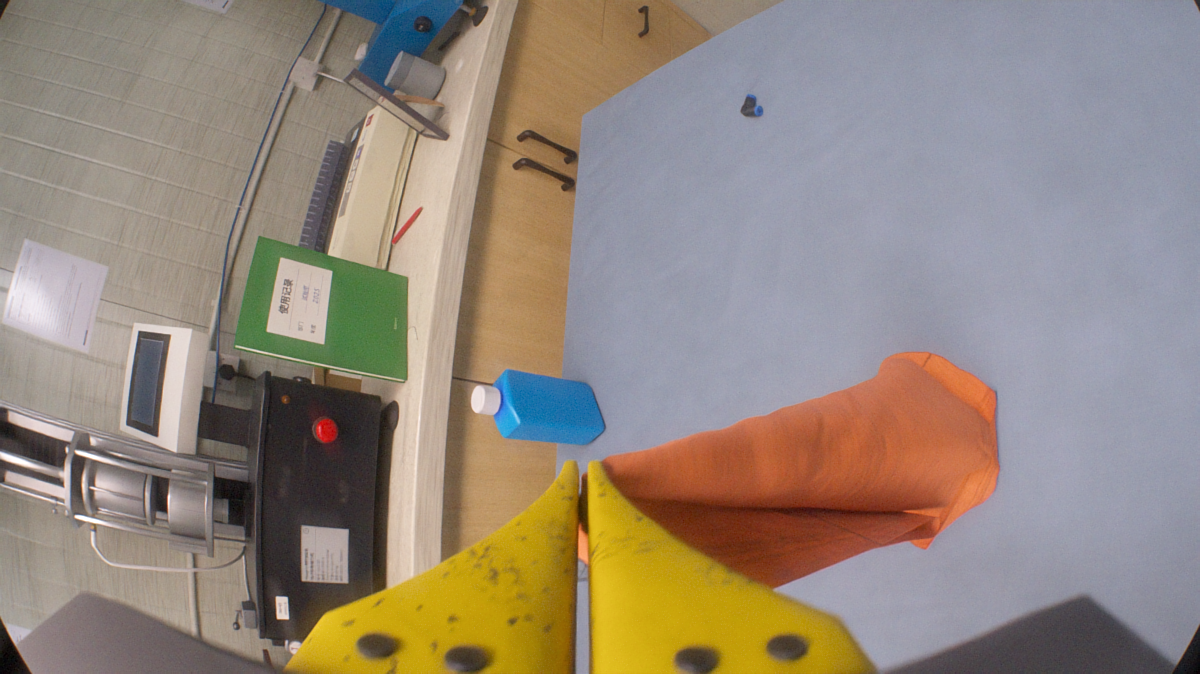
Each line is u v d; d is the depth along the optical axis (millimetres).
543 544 72
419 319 715
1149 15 186
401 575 613
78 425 509
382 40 919
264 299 595
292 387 600
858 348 426
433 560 615
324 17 1243
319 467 607
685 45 1371
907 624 317
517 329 813
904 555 342
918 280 392
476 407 572
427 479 637
